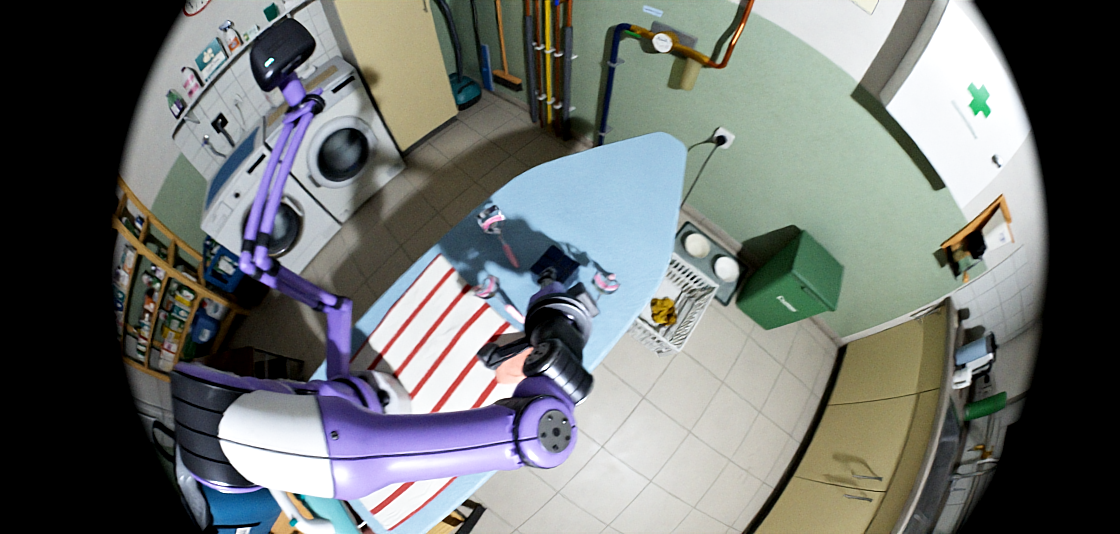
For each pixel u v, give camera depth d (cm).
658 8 83.6
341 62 98.7
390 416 11.2
